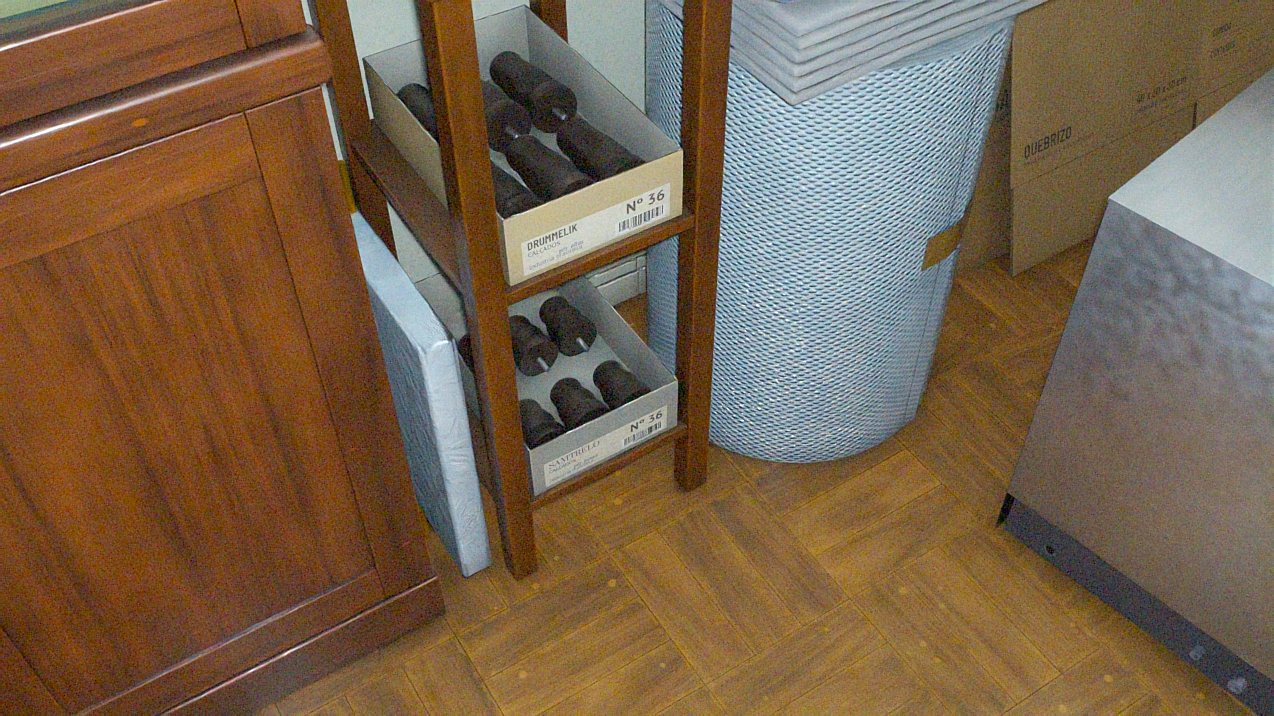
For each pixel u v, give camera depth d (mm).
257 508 1166
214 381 1038
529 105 1293
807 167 1254
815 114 1206
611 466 1439
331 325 1064
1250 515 1190
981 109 1278
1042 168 1779
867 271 1362
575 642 1421
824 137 1224
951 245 1412
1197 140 1183
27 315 900
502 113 1265
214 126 882
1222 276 1076
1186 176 1145
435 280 1547
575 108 1317
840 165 1248
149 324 965
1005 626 1434
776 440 1573
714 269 1304
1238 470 1173
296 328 1052
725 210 1337
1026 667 1397
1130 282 1156
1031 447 1378
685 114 1167
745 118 1238
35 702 1154
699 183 1203
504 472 1324
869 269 1361
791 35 1082
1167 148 1917
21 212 841
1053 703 1366
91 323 935
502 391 1236
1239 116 1211
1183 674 1390
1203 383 1152
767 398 1520
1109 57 1758
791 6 1086
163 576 1153
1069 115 1763
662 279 1519
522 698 1373
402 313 1227
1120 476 1296
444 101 978
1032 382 1700
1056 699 1369
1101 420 1276
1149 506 1287
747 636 1427
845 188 1270
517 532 1410
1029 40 1657
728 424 1582
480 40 1355
